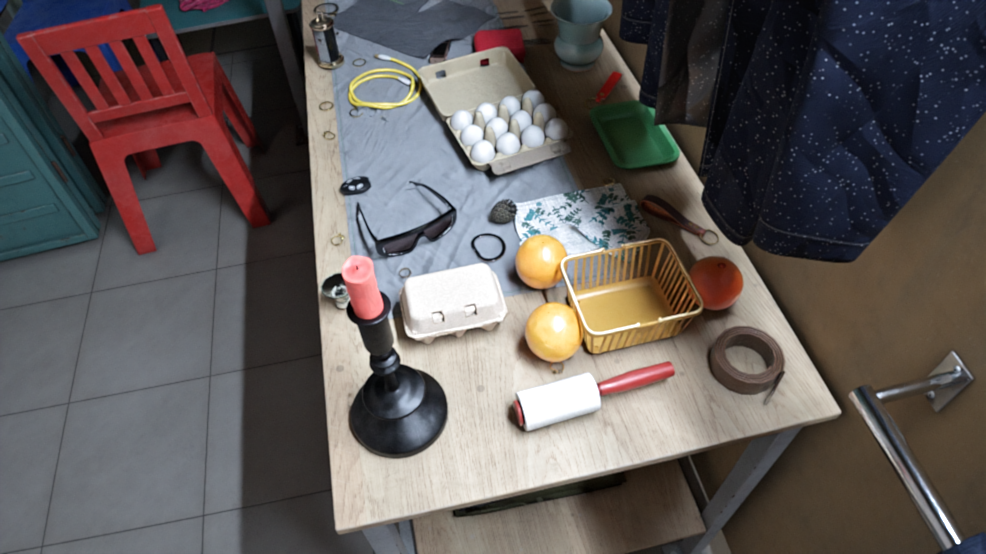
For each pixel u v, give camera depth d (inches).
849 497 34.59
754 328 35.40
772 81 25.54
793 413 33.45
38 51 59.12
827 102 22.00
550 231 42.02
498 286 37.48
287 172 90.62
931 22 19.21
